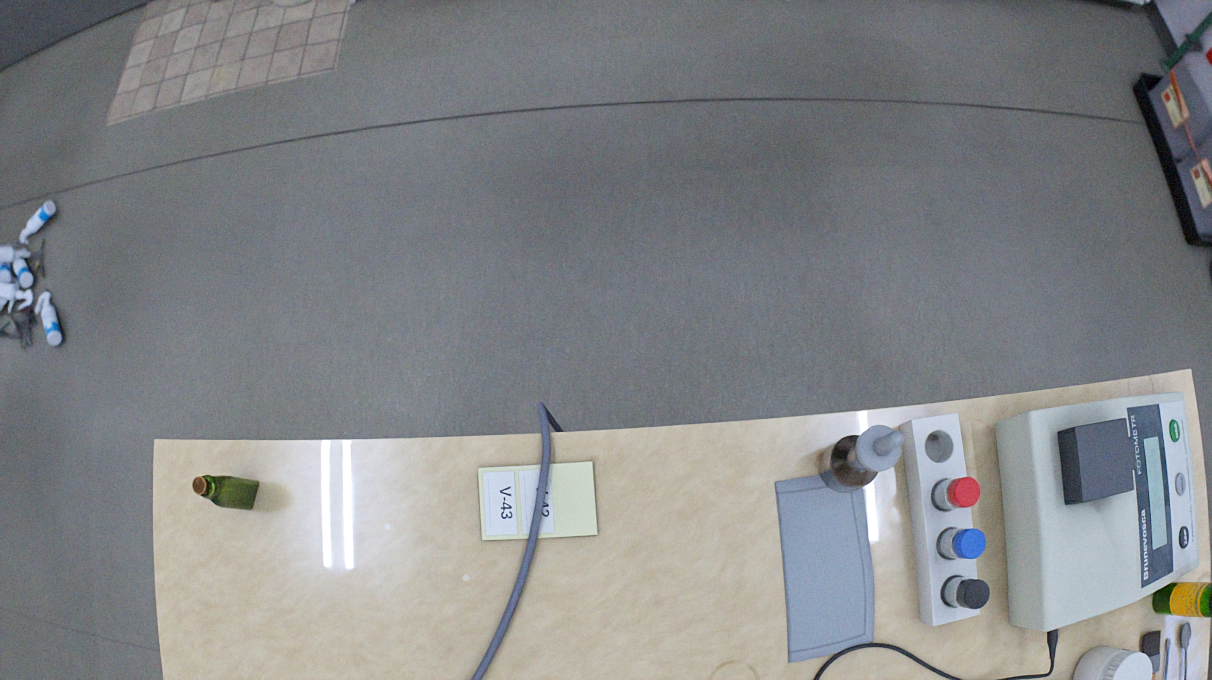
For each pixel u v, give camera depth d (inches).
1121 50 64.59
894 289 56.37
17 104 66.53
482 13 65.18
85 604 49.05
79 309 57.46
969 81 62.45
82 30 69.28
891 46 63.54
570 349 55.45
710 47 63.36
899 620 19.85
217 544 20.78
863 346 55.07
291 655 19.76
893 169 59.52
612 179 59.48
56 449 53.34
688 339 55.50
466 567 20.66
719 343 55.37
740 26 64.11
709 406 54.01
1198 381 53.20
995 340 54.96
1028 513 18.71
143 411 54.43
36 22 63.68
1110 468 17.18
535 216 58.65
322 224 59.00
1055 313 55.52
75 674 46.87
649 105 61.54
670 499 21.17
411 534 20.95
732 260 57.27
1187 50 60.82
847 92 61.86
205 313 56.94
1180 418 19.92
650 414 53.93
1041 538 17.87
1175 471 19.08
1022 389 53.70
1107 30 65.43
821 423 21.71
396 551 20.80
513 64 63.18
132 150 62.55
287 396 54.71
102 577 49.91
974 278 56.54
